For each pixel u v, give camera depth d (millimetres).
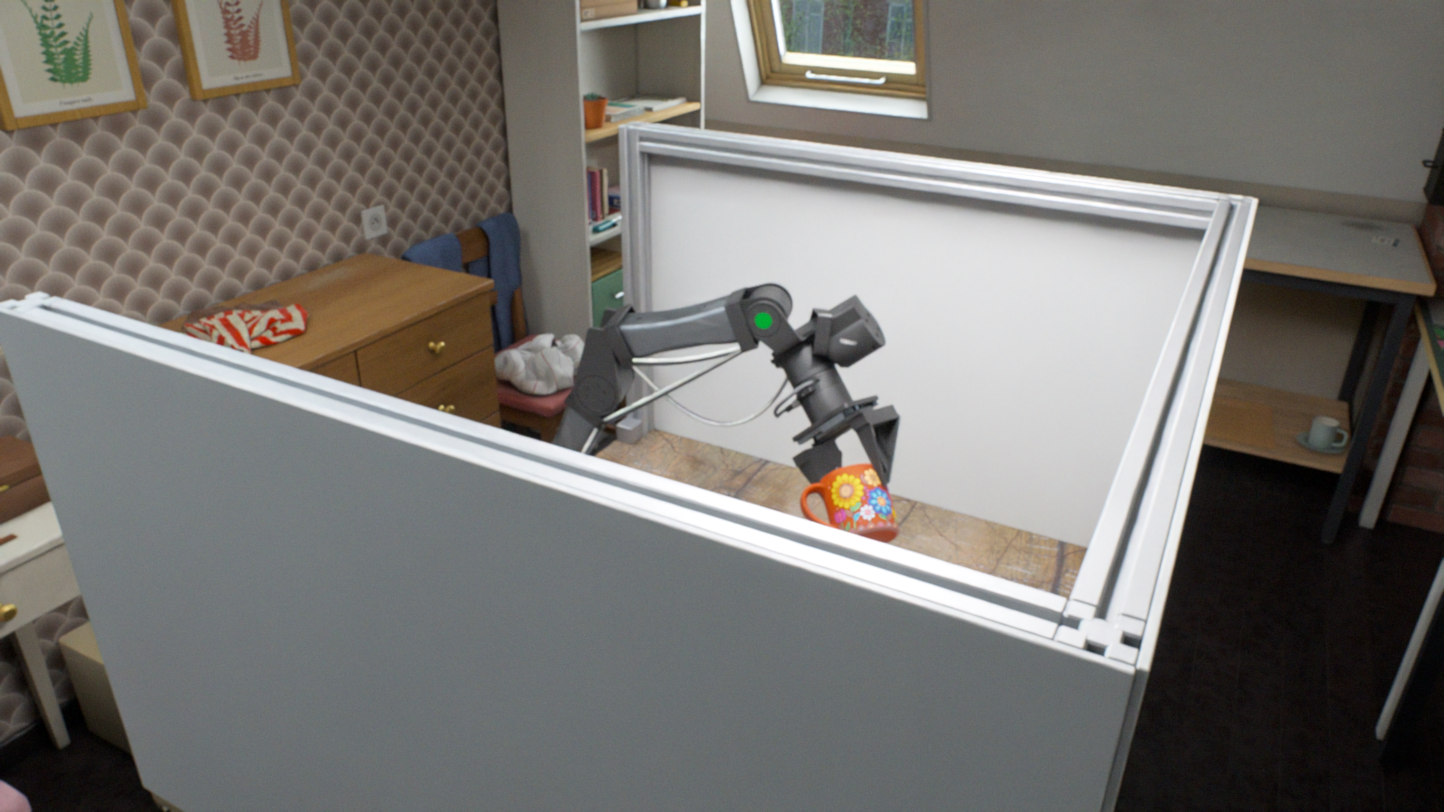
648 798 713
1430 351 2648
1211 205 1322
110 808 2168
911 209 1564
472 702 773
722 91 4233
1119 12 3257
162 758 1106
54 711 2278
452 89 3047
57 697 2339
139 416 851
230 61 2360
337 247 2785
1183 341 876
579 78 3080
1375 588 2960
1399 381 3122
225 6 2318
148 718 1083
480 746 791
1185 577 2993
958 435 1673
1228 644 2720
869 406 1213
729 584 596
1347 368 3497
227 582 887
